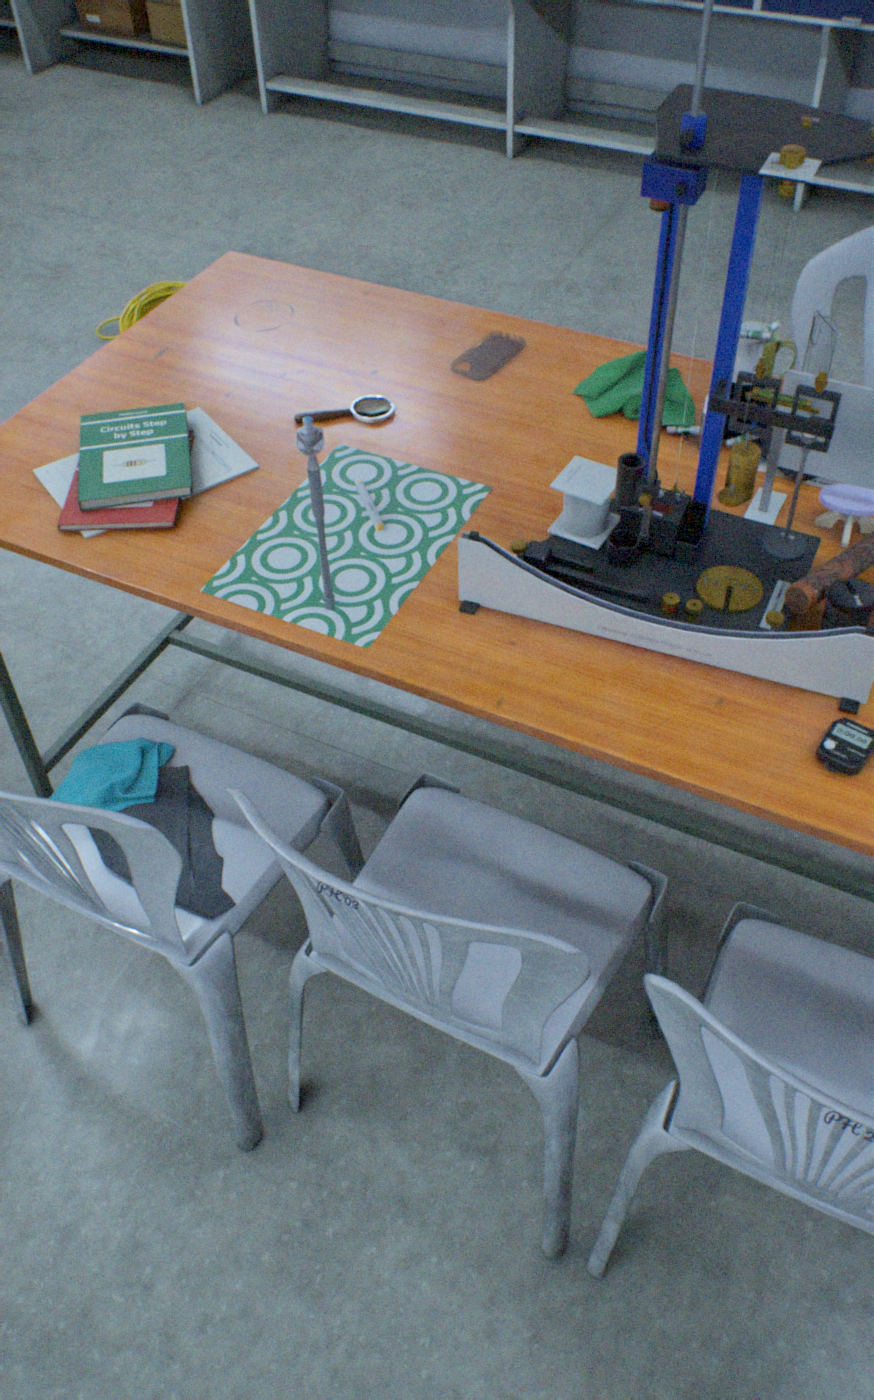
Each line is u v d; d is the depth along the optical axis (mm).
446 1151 1922
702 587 1647
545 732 1517
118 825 1406
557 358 2139
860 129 1285
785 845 2329
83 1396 1689
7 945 1941
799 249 4062
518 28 4353
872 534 1698
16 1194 1889
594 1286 1776
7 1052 2059
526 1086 1996
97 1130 1959
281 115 4997
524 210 4317
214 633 2787
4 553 3010
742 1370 1694
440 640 1635
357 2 5102
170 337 2220
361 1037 2065
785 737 1498
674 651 1598
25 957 2190
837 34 3958
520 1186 1881
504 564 1613
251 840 1816
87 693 2659
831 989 1622
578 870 1764
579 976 1346
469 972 1668
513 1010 1485
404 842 1804
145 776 1896
